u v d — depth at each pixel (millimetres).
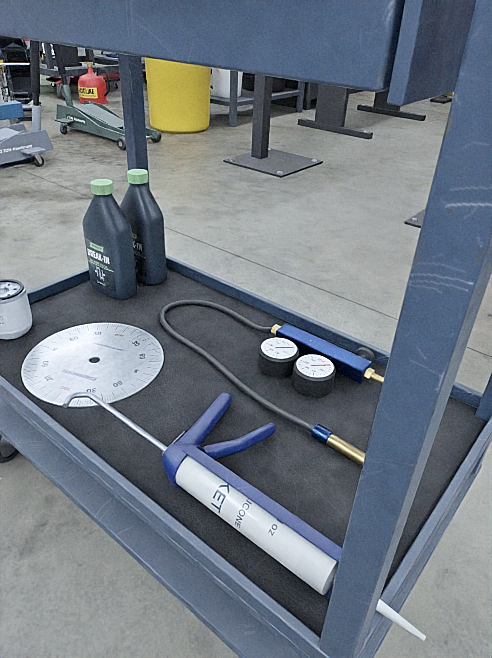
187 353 877
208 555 542
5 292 884
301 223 2110
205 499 586
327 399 791
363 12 217
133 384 800
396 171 2795
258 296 1006
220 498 574
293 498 633
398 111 4064
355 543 371
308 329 949
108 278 996
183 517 605
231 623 611
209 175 2610
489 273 253
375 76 225
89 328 926
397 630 766
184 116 3263
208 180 2541
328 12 226
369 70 225
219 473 588
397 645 748
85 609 775
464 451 710
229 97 3618
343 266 1789
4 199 2216
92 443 697
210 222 2083
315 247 1915
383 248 1930
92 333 913
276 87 3858
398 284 1692
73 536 876
